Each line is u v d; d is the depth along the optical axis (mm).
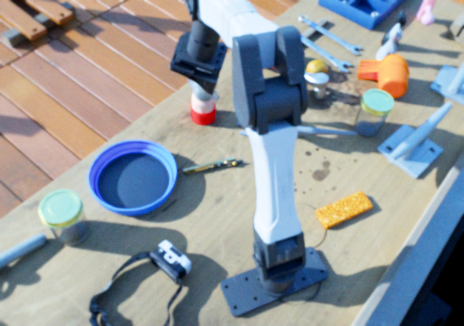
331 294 818
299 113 607
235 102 621
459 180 2017
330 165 1001
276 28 582
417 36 1323
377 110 976
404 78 1096
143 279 809
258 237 731
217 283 815
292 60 580
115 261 826
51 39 2405
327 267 850
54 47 2367
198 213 901
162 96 2205
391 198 959
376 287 801
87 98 2160
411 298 1659
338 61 1211
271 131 609
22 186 1832
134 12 2605
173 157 983
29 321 750
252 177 966
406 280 1701
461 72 1118
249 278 814
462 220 1900
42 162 1912
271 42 595
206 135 1029
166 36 2491
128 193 912
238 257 849
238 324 773
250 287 804
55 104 2120
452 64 1254
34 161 1914
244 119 601
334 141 1046
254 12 631
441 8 1424
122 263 825
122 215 886
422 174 1005
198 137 1023
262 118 589
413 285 1691
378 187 974
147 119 1045
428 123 999
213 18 689
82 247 838
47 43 2393
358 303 811
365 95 1002
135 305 780
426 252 1781
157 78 2281
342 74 1194
